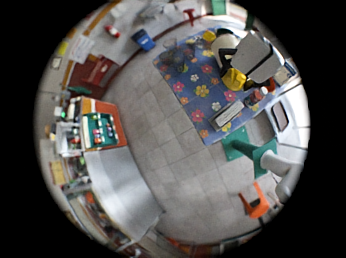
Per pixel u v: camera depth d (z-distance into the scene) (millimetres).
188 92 401
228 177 882
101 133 1053
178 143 1189
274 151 263
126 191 991
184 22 1152
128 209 789
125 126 1645
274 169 174
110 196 722
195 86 388
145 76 1496
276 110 522
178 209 1125
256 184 627
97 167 826
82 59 866
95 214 1435
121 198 843
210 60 354
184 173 1133
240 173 816
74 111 925
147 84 1459
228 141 918
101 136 1031
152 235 634
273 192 436
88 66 1141
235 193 794
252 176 724
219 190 907
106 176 869
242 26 602
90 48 799
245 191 727
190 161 1110
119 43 1159
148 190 1339
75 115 932
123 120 1681
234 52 102
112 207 625
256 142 759
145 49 1460
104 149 1124
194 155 1094
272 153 264
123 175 1136
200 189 1021
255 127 776
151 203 1175
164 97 1304
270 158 234
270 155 248
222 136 334
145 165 1411
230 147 903
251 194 664
